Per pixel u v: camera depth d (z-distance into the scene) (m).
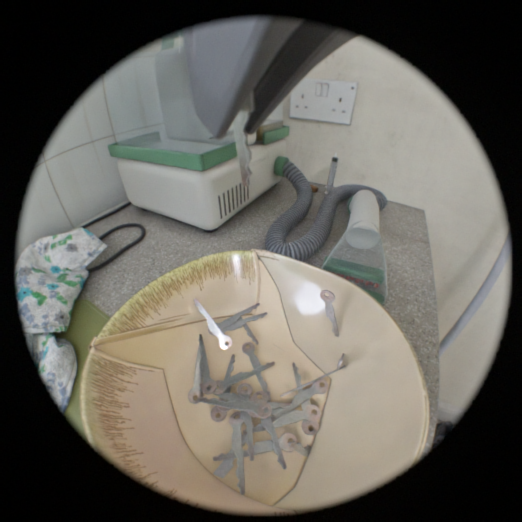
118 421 0.122
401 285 0.289
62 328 0.206
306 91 0.440
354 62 0.370
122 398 0.138
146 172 0.337
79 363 0.192
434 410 0.169
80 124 0.326
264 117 0.068
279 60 0.056
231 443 0.147
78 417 0.154
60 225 0.362
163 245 0.347
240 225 0.397
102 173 0.403
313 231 0.329
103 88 0.330
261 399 0.167
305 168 0.557
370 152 0.462
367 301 0.186
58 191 0.338
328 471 0.118
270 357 0.205
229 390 0.176
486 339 0.556
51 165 0.309
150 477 0.100
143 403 0.147
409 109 0.376
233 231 0.381
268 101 0.064
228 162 0.331
